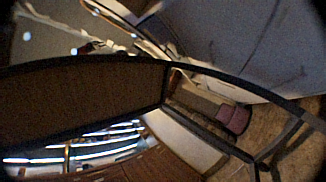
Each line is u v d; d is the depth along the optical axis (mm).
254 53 124
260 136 250
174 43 354
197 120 918
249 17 58
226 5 69
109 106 327
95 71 225
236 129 574
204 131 362
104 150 622
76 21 632
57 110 132
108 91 299
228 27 119
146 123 1340
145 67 397
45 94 86
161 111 1168
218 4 78
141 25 276
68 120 175
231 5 62
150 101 540
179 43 334
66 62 115
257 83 220
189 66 366
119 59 252
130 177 371
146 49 789
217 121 1030
